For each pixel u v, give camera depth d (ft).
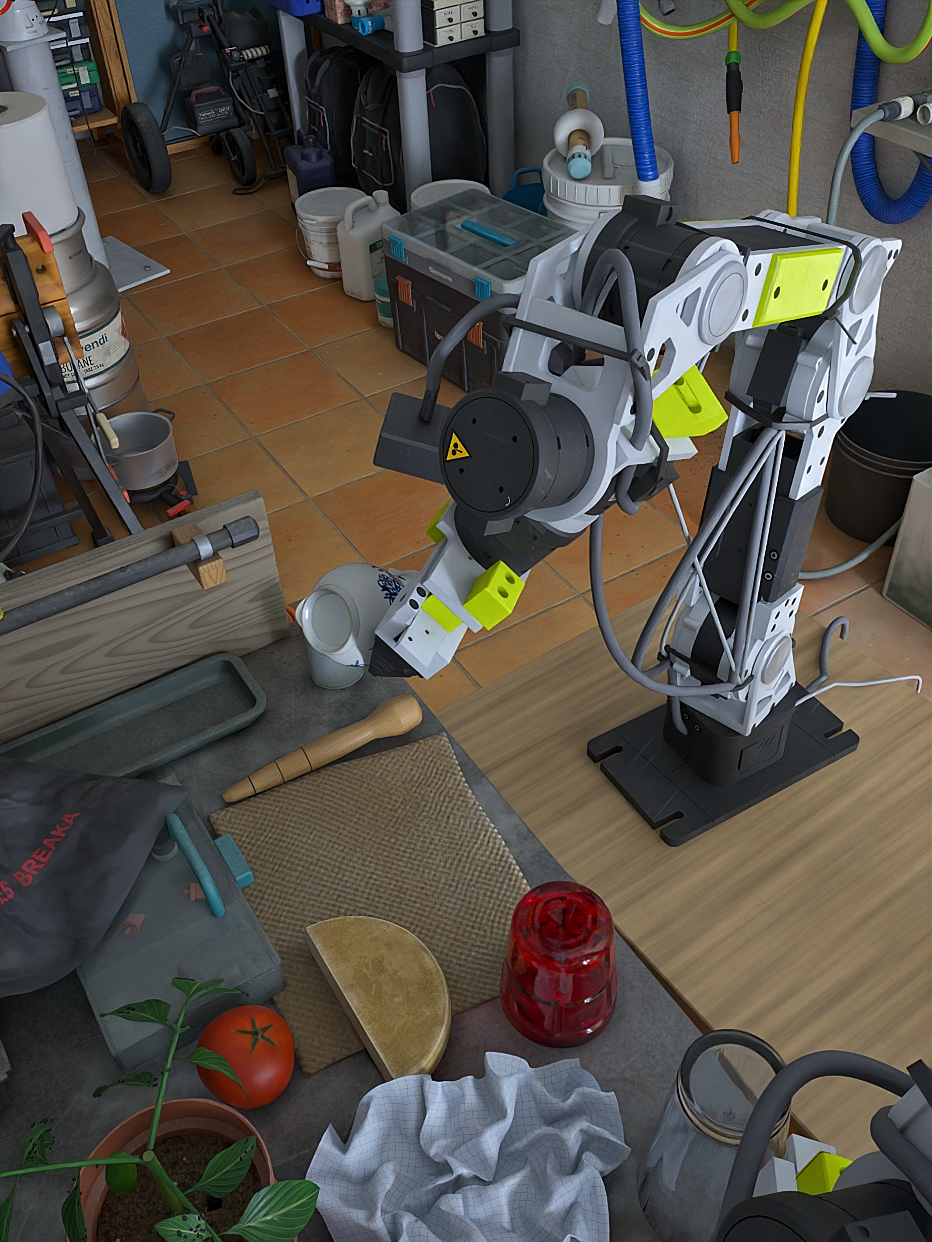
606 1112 2.371
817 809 3.160
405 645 1.986
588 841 3.114
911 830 3.094
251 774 3.128
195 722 3.326
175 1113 2.188
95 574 3.078
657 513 8.586
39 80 10.544
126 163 14.329
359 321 11.013
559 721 3.443
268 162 14.148
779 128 8.746
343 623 2.230
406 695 3.244
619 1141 2.324
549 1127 2.352
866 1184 1.051
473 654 7.554
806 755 3.261
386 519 8.679
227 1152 1.882
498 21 10.750
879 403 8.360
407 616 2.010
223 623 3.419
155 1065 2.571
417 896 2.864
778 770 3.225
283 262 12.043
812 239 2.461
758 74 8.721
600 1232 2.251
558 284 1.889
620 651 2.390
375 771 3.169
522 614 7.823
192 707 3.371
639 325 1.711
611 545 8.330
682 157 9.803
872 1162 1.084
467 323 1.955
